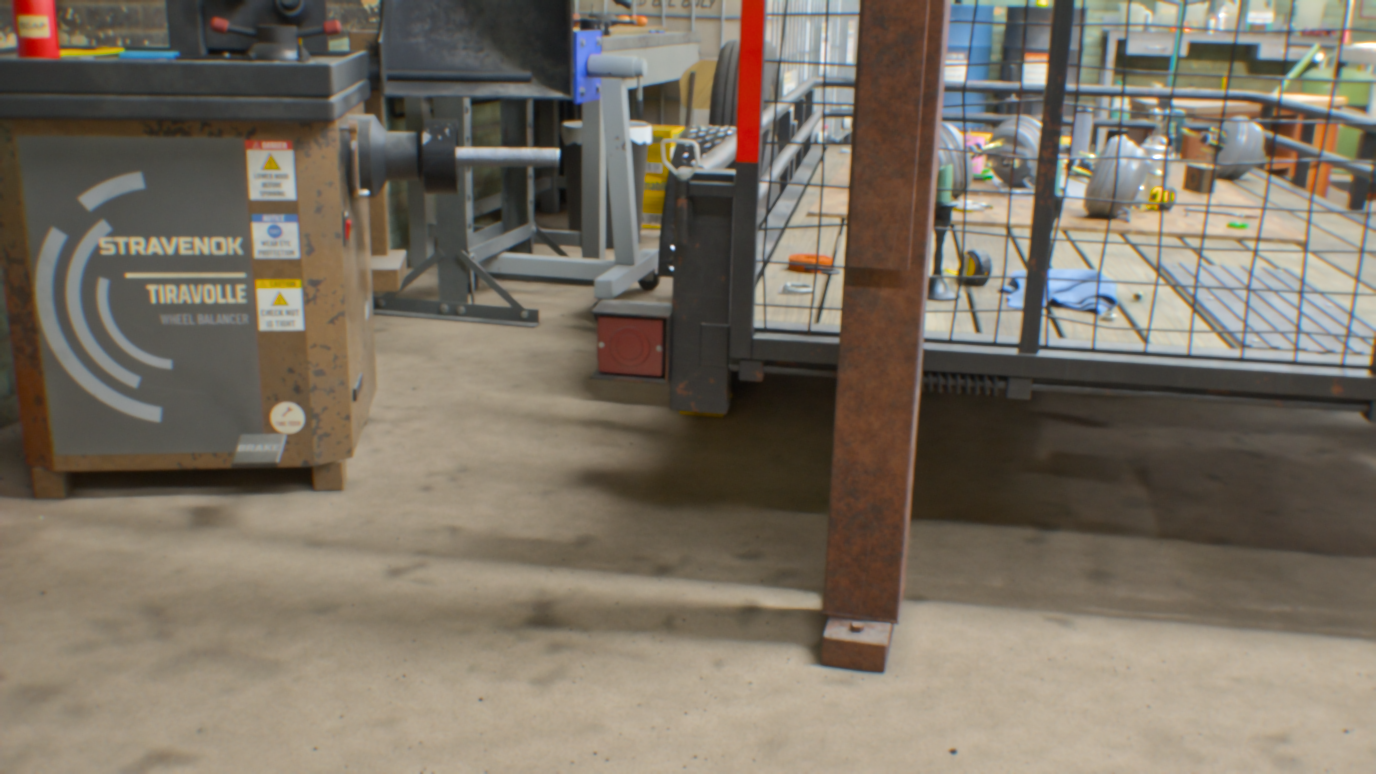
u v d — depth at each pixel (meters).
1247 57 9.565
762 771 1.716
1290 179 4.405
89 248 2.418
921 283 1.875
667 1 5.935
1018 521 2.582
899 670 1.988
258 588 2.206
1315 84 7.454
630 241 4.240
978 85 4.945
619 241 4.249
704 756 1.747
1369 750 1.799
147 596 2.166
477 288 4.535
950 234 3.123
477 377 3.469
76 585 2.198
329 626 2.080
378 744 1.755
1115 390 2.077
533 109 6.141
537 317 4.042
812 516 2.581
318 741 1.758
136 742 1.744
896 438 1.948
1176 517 2.623
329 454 2.612
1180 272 2.712
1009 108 5.569
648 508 2.600
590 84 4.172
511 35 3.270
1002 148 3.821
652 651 2.027
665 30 5.791
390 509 2.561
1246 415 3.310
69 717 1.799
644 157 5.310
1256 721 1.867
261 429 2.559
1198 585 2.311
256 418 2.551
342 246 2.533
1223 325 2.245
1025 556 2.416
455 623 2.101
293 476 2.723
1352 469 2.930
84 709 1.820
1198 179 3.864
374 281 3.063
